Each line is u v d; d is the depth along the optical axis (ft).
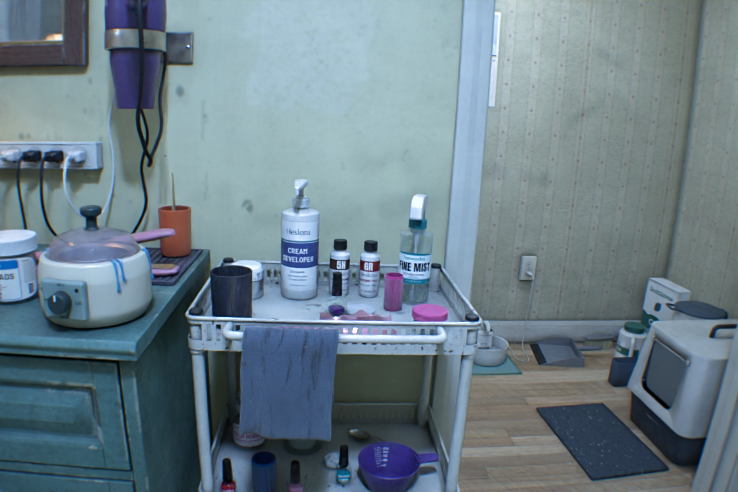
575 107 8.089
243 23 3.173
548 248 8.607
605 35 7.850
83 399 2.138
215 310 2.717
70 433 2.179
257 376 2.388
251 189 3.421
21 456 2.164
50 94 3.175
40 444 2.156
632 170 8.398
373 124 3.380
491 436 6.185
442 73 3.333
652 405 5.937
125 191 3.361
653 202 8.556
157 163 3.336
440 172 3.483
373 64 3.291
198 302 2.746
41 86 3.158
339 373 3.770
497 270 8.631
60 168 3.186
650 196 8.527
